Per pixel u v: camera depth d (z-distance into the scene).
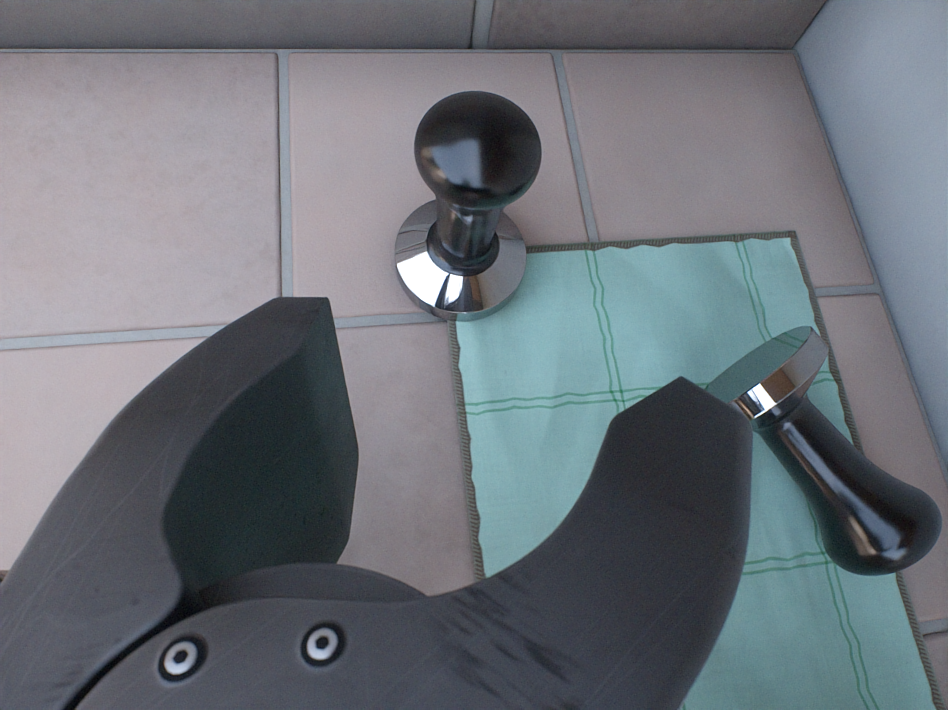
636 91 0.323
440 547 0.235
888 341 0.290
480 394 0.256
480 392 0.256
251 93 0.294
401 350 0.260
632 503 0.091
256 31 0.301
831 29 0.326
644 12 0.317
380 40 0.314
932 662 0.243
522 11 0.307
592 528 0.086
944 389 0.275
